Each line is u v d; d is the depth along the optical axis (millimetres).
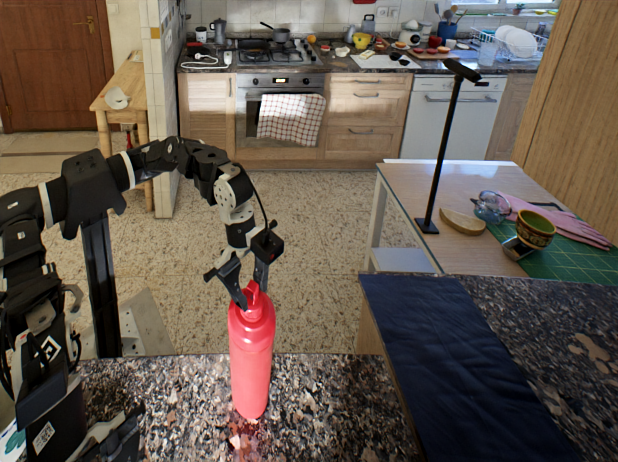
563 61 373
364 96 2273
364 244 2020
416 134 2403
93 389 715
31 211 766
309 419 675
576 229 1318
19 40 2782
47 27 2750
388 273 935
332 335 1602
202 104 2329
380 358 760
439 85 2276
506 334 824
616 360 803
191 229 2103
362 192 2392
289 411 684
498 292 906
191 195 2355
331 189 2413
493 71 2227
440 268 1181
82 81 2907
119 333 1032
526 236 1219
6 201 778
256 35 2773
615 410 733
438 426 684
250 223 606
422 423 686
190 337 1590
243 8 2718
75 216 816
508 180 1565
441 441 669
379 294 885
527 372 767
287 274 1849
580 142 359
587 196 356
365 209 2255
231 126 2385
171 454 638
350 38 2672
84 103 2976
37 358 396
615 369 789
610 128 334
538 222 1255
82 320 1663
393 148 2458
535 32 2708
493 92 2301
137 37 2787
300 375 730
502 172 1611
